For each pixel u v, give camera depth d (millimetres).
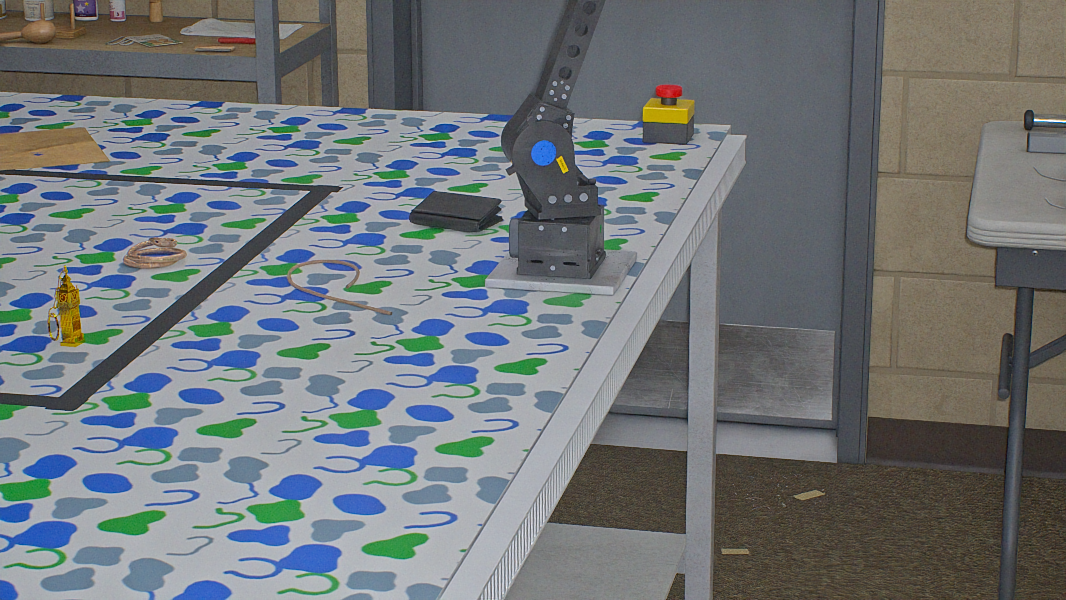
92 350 2411
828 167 4582
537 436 2161
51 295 2604
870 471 4541
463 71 4695
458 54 4687
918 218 4413
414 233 2857
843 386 4536
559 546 3606
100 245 2808
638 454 4636
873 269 4464
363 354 2395
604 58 4620
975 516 4315
